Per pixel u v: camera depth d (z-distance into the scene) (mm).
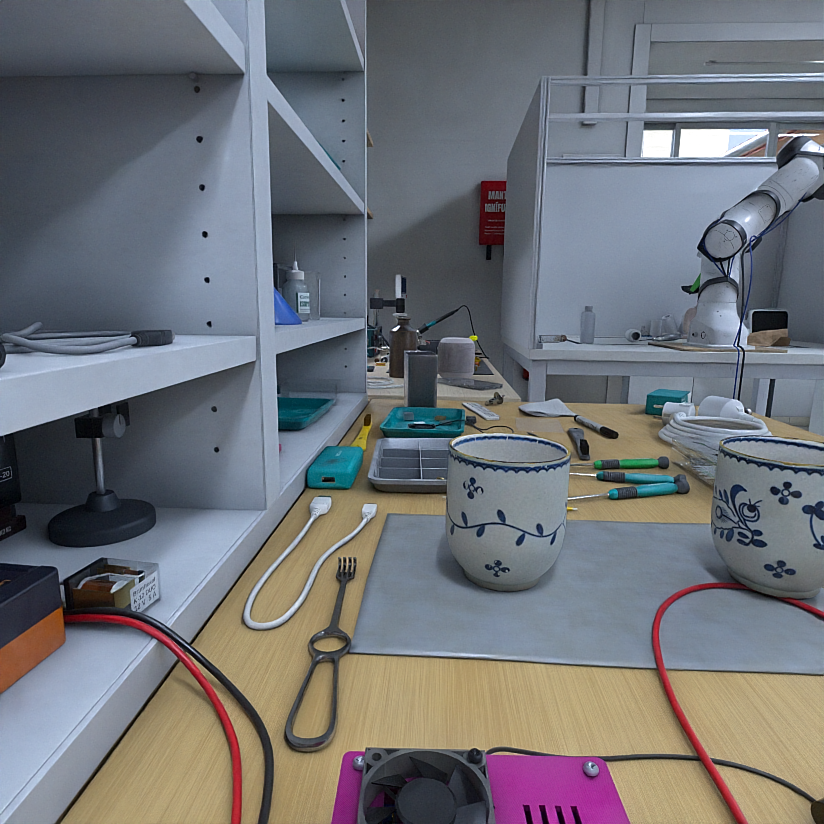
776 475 329
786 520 329
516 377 2820
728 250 1681
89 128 393
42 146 397
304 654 295
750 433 707
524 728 245
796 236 2360
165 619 286
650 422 902
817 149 1680
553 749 233
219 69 373
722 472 363
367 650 296
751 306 2512
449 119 2613
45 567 260
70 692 232
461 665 287
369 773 177
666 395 954
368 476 549
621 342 2100
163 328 417
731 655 295
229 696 263
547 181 2471
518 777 188
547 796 181
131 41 334
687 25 2479
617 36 2509
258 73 396
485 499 337
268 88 430
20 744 204
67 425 436
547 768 192
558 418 926
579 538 443
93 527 373
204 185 401
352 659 291
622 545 431
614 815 174
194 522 413
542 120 1596
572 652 297
